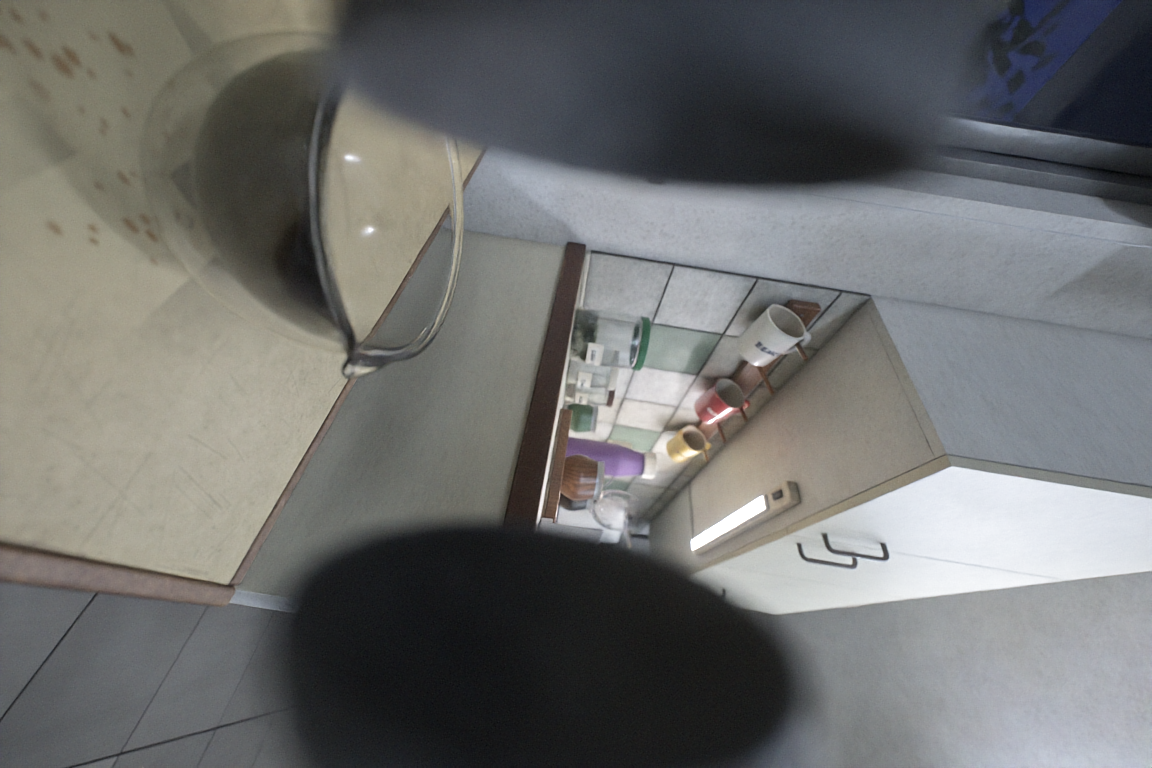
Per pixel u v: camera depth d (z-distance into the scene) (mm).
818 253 634
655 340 844
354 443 439
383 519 395
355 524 390
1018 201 549
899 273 644
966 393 566
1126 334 681
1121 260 577
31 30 106
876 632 1992
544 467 430
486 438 457
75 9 113
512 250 666
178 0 139
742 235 626
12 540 118
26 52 105
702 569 1214
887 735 1845
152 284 145
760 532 915
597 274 719
